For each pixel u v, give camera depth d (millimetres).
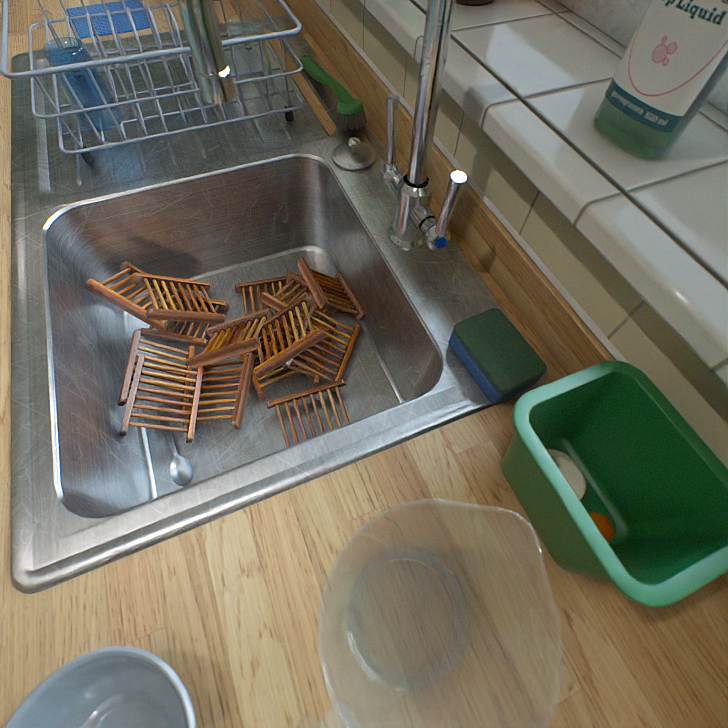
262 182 626
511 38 452
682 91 299
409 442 393
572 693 300
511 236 453
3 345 436
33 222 525
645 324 338
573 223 334
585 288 385
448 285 491
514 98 390
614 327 369
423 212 461
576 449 386
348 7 641
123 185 566
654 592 237
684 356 316
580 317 399
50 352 433
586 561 281
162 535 343
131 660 273
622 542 346
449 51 434
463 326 421
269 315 610
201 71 290
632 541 340
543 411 318
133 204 575
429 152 423
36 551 336
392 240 519
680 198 322
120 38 773
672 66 295
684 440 287
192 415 548
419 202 462
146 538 341
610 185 328
